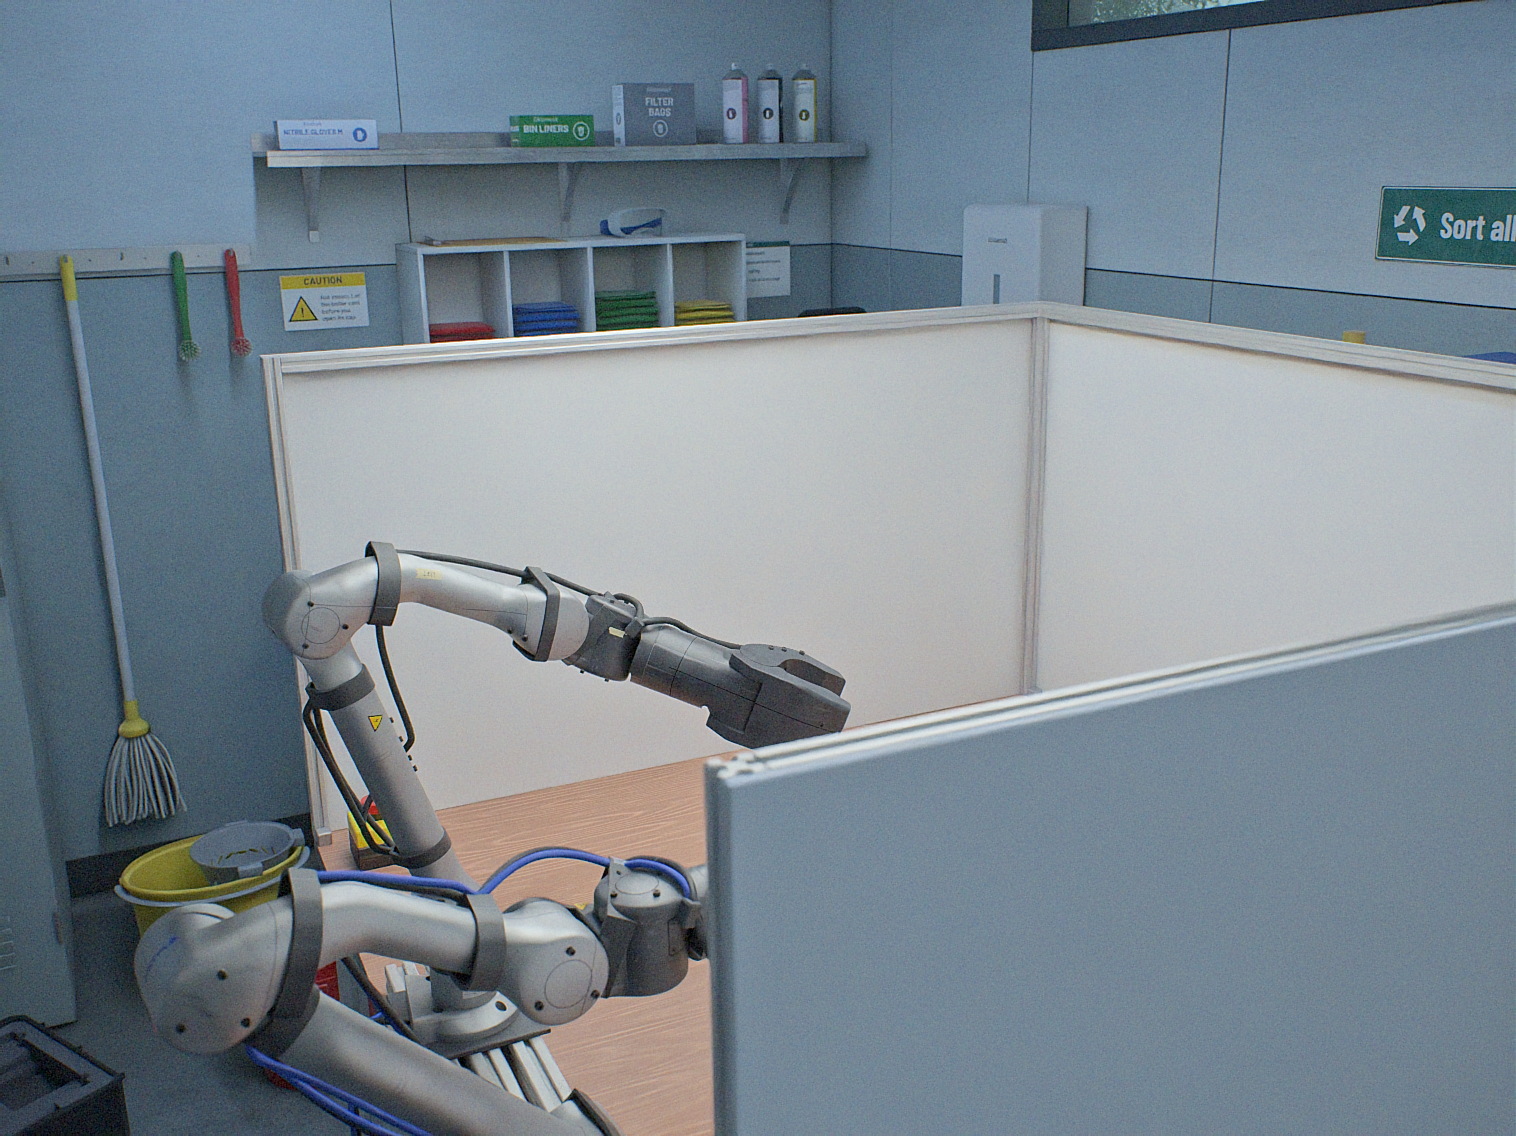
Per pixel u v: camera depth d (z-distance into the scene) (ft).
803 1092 1.931
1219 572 6.325
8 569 9.915
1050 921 2.046
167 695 11.842
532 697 6.566
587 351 6.281
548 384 6.243
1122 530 6.888
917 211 12.056
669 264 11.966
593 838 6.208
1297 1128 2.391
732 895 1.808
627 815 6.418
